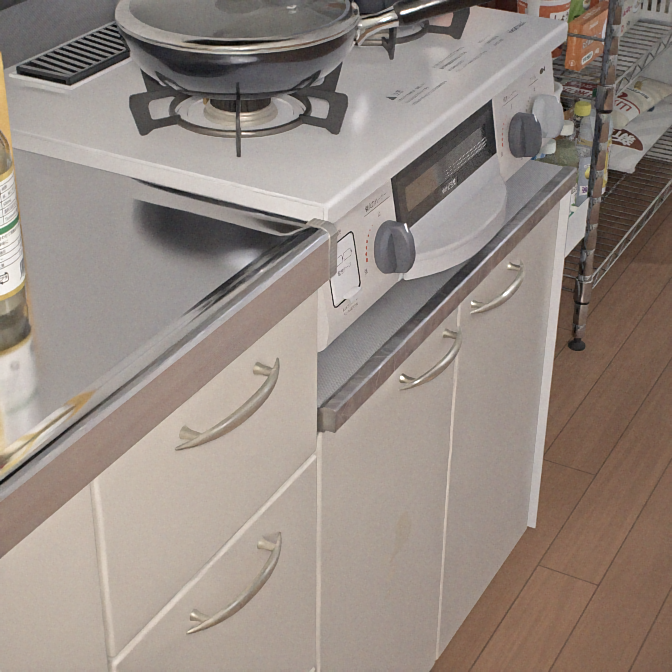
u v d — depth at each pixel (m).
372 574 1.406
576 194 2.559
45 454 0.816
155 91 1.228
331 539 1.283
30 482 0.806
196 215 1.108
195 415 0.993
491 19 1.548
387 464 1.364
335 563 1.308
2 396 0.876
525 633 1.852
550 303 1.735
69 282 1.008
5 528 0.796
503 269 1.532
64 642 0.913
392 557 1.447
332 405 1.185
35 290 0.997
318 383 1.220
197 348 0.940
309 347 1.134
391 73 1.392
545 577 1.952
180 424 0.976
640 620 1.877
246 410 1.001
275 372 1.046
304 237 1.065
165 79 1.193
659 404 2.341
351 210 1.199
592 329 2.557
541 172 1.624
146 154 1.206
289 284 1.039
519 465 1.795
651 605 1.904
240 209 1.107
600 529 2.047
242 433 1.066
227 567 1.102
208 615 1.094
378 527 1.386
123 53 1.406
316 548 1.266
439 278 1.393
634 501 2.107
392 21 1.251
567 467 2.181
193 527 1.033
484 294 1.495
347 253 1.198
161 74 1.188
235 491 1.081
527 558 1.987
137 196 1.136
